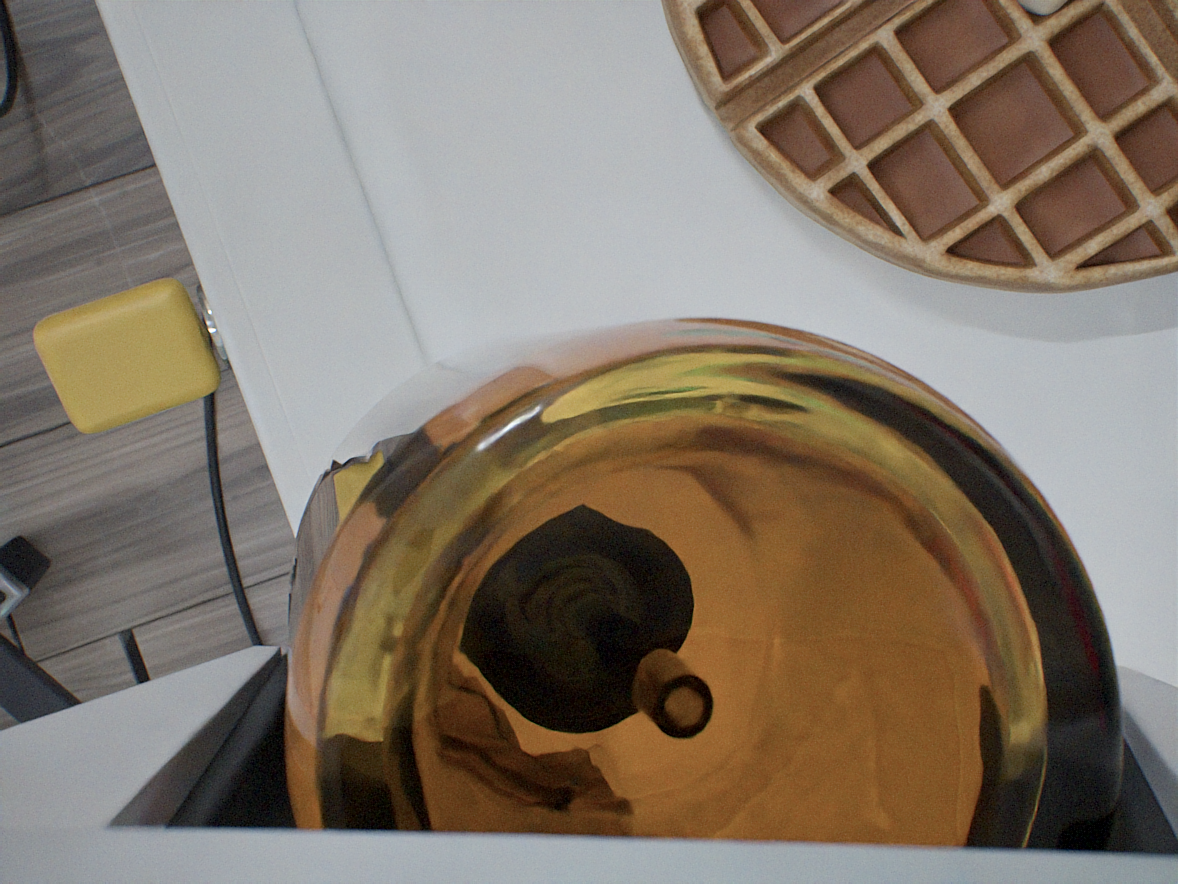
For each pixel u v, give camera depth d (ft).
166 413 4.460
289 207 1.692
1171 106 1.632
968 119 1.629
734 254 1.662
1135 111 1.620
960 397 1.674
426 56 1.646
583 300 1.654
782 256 1.664
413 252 1.655
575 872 0.177
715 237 1.661
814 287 1.666
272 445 1.692
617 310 1.656
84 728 0.361
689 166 1.659
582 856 0.180
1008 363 1.676
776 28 1.621
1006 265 1.627
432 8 1.646
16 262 4.439
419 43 1.645
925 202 1.629
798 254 1.665
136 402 1.807
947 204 1.630
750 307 1.663
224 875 0.176
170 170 1.686
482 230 1.649
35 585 4.424
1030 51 1.616
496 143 1.650
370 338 1.696
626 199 1.656
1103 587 1.682
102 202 4.449
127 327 1.774
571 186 1.653
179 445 4.462
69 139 4.445
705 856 0.180
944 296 1.673
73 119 4.445
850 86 1.625
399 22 1.644
